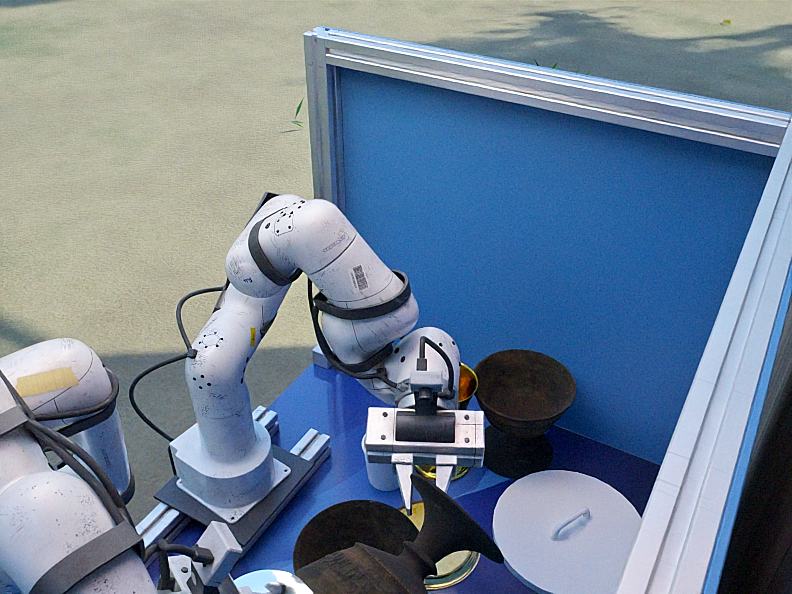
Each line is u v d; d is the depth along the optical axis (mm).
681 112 918
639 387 1212
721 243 1020
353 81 1185
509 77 1007
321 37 1125
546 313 1229
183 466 1128
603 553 1113
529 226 1160
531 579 1082
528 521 1158
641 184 1034
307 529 985
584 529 1146
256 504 1146
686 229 1035
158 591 614
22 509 525
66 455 569
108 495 559
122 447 794
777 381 1264
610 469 1267
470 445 855
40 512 525
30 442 593
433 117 1145
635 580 393
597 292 1159
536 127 1069
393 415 882
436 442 859
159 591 615
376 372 947
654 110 933
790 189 761
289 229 844
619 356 1200
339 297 875
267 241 861
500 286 1248
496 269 1234
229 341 1027
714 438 486
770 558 585
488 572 1107
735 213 989
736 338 569
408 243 1301
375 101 1183
